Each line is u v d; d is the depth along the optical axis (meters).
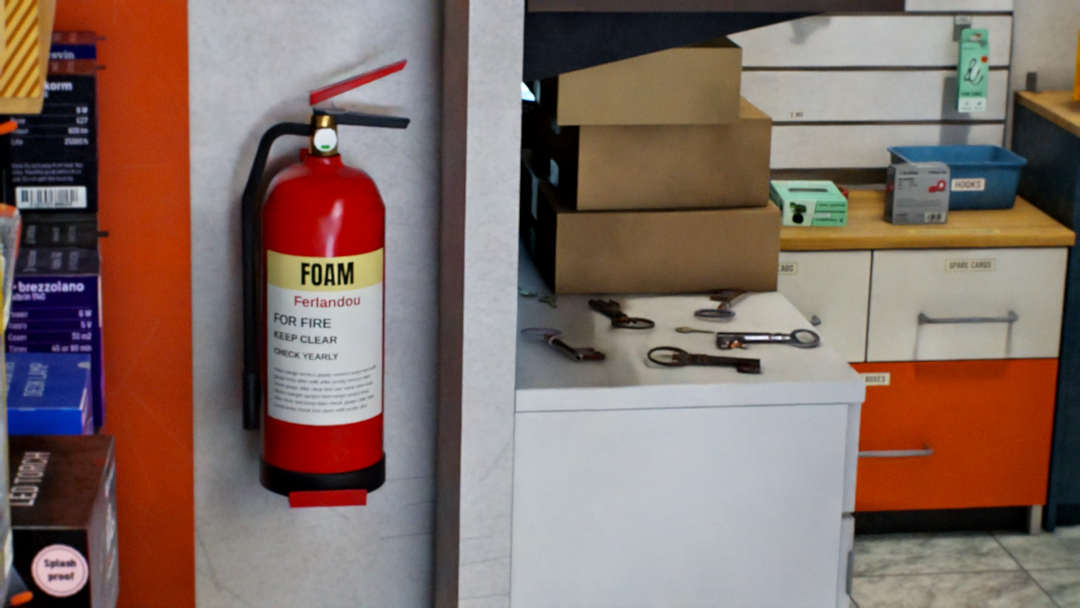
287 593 3.108
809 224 4.245
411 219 3.003
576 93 3.165
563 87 3.160
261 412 2.932
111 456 1.868
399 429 3.073
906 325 4.246
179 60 2.900
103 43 2.880
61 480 1.795
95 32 2.843
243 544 3.080
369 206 2.840
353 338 2.860
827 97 4.470
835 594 2.996
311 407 2.870
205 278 2.980
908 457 4.314
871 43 4.456
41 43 1.904
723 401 2.902
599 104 3.174
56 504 1.749
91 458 1.843
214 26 2.899
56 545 1.709
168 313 2.981
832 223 4.247
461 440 2.859
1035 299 4.273
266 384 2.900
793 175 4.518
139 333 2.981
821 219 4.244
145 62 2.894
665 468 2.913
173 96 2.910
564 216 3.225
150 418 3.013
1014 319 4.235
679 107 3.193
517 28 2.736
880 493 4.324
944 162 4.485
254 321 2.890
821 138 4.489
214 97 2.922
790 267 4.181
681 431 2.904
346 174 2.842
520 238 3.538
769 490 2.943
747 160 3.268
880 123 4.514
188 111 2.918
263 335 2.893
